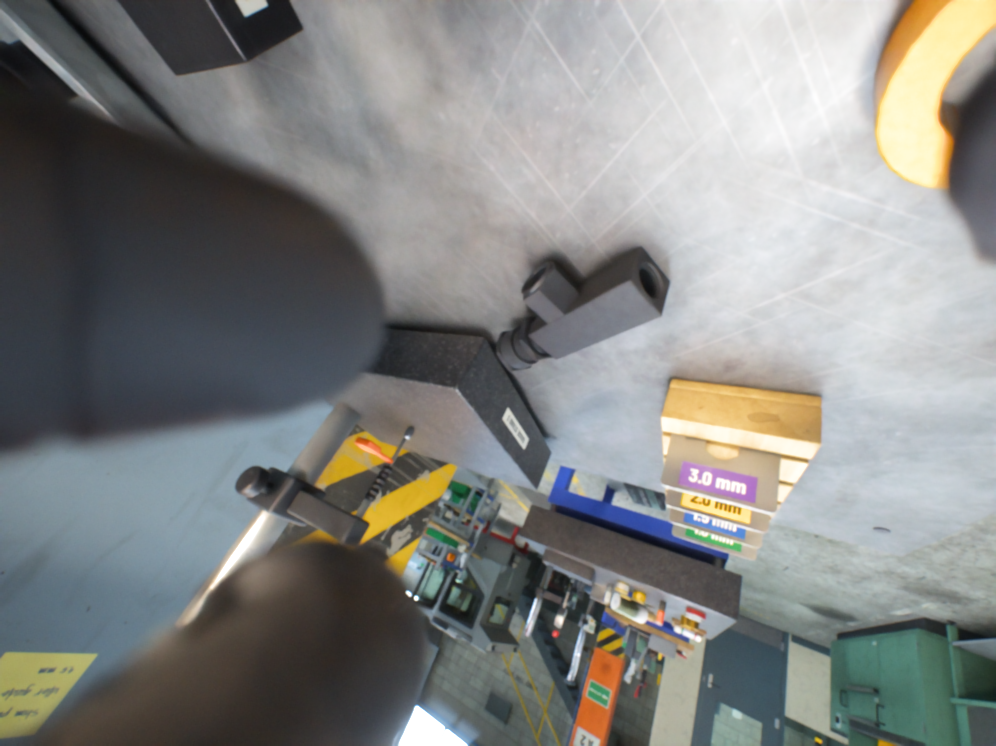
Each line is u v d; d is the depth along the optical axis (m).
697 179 0.139
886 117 0.092
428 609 6.468
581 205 0.167
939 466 0.213
